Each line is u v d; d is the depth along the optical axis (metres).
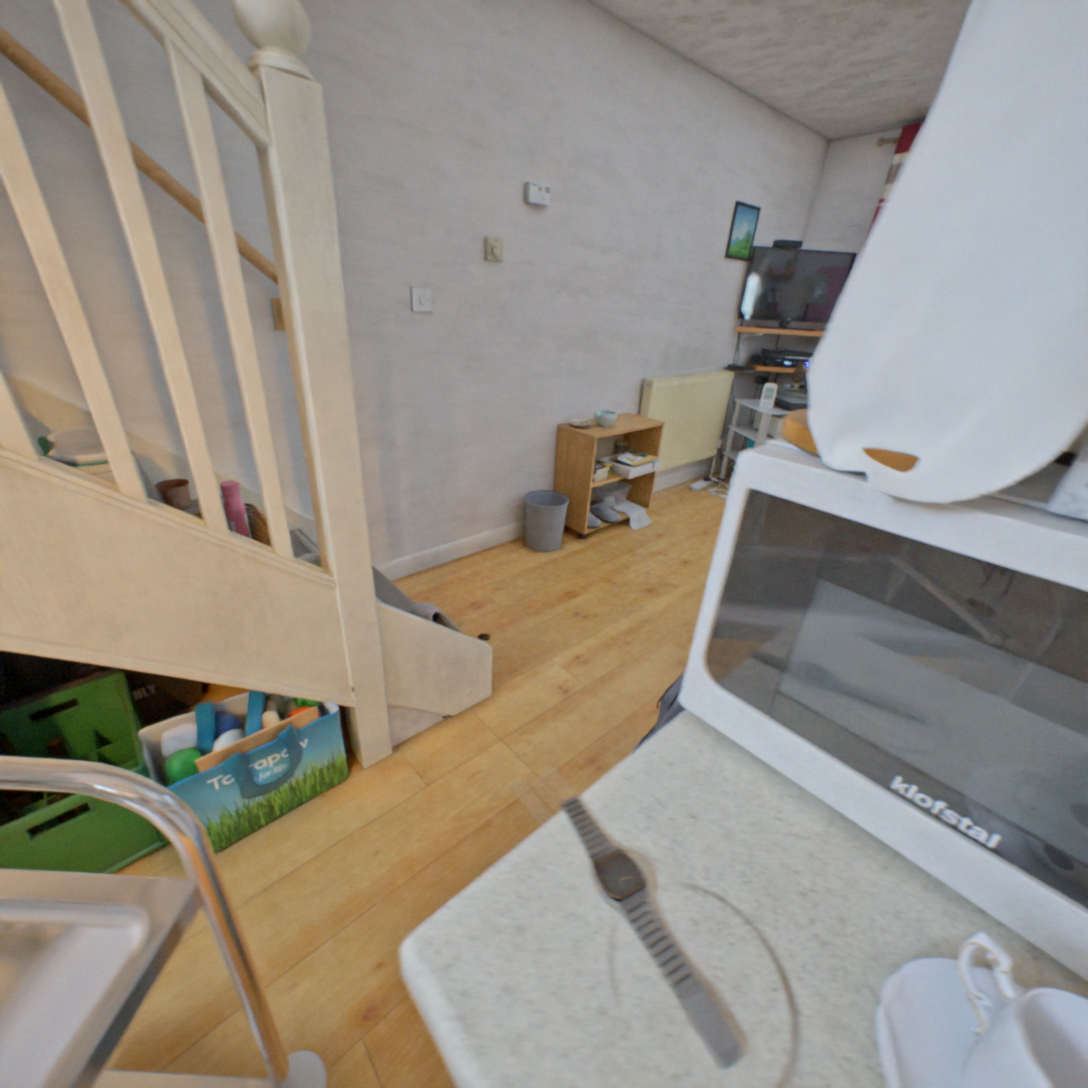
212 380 1.613
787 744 0.383
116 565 0.870
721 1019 0.265
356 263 1.765
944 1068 0.254
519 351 2.375
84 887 0.502
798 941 0.303
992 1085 0.224
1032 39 0.242
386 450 2.114
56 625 0.846
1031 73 0.240
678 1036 0.262
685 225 2.804
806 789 0.397
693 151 2.634
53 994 0.440
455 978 0.278
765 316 3.444
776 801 0.387
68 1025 0.423
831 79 2.539
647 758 0.418
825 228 3.591
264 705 1.266
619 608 2.250
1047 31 0.237
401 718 1.494
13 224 1.240
